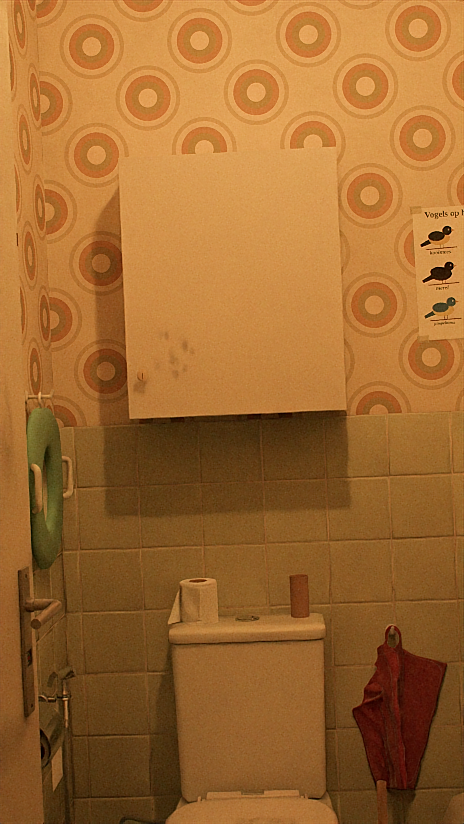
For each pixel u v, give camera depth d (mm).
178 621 2577
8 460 1567
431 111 2655
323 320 2494
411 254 2661
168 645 2692
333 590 2674
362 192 2664
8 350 1589
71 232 2695
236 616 2624
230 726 2509
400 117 2658
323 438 2670
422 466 2660
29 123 2558
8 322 1595
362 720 2671
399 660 2633
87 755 2705
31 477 2248
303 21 2664
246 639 2494
